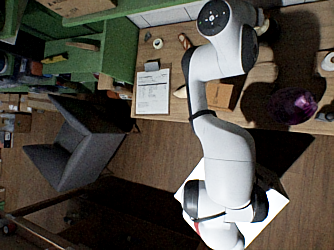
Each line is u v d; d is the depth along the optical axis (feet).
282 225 4.983
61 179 5.256
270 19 2.565
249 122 2.828
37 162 5.762
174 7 3.018
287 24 2.658
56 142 6.676
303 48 2.568
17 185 10.276
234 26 1.203
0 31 2.555
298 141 4.892
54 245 4.087
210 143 1.324
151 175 6.725
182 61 1.569
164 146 6.541
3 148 11.008
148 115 3.572
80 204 7.278
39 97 8.292
